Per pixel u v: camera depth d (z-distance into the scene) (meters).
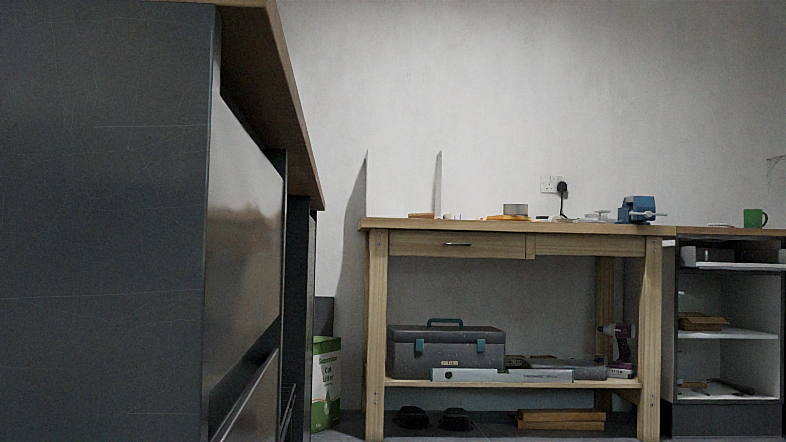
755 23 3.769
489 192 3.630
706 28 3.748
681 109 3.720
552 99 3.672
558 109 3.672
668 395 3.126
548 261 3.638
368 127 3.598
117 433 0.312
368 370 2.940
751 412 3.112
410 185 3.602
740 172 3.730
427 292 3.587
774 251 3.161
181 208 0.318
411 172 3.605
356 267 3.567
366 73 3.608
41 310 0.312
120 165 0.317
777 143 3.752
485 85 3.649
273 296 0.695
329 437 2.982
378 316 2.952
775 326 3.167
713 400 3.095
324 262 3.556
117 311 0.314
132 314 0.315
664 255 3.208
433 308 3.586
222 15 0.341
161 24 0.320
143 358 0.314
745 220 3.299
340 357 3.234
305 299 1.460
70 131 0.316
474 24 3.658
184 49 0.321
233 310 0.424
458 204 3.616
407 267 3.585
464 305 3.598
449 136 3.626
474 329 3.150
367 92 3.604
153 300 0.316
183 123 0.319
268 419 0.675
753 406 3.114
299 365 1.454
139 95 0.318
